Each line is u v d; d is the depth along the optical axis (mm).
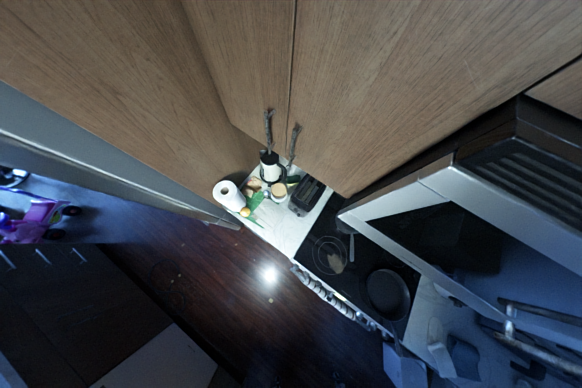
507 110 149
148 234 1644
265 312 1482
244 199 867
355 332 1483
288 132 406
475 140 163
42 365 694
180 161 489
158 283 1495
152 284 1488
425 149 234
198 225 1718
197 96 416
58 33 207
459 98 169
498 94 151
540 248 187
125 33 254
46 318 832
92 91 259
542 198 150
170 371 989
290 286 1578
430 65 163
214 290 1512
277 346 1398
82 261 1226
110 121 299
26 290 877
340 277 817
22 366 659
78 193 1736
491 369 730
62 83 231
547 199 148
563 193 138
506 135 134
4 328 714
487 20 125
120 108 300
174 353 1099
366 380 1364
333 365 1380
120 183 403
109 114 292
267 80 310
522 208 164
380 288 809
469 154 159
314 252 851
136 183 438
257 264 1626
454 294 449
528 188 150
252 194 933
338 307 904
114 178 390
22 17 183
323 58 218
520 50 127
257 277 1582
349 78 218
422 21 144
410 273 853
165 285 1494
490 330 732
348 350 1429
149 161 406
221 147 616
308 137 374
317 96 271
